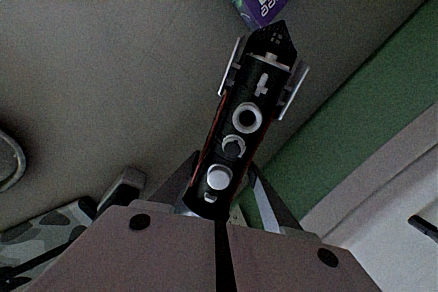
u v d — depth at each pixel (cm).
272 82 13.7
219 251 5.3
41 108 23.4
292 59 17.1
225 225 7.1
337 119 30.0
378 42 30.1
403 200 10.8
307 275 6.3
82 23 21.3
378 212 11.1
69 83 23.0
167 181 11.7
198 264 5.7
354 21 28.0
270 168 34.9
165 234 6.5
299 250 7.2
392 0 28.2
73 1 20.6
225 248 5.5
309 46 27.8
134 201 9.0
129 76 23.9
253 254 6.5
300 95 30.5
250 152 16.3
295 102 30.8
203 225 7.2
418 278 14.2
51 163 26.0
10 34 20.7
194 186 18.6
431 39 26.9
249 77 13.9
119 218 6.7
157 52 23.6
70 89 23.2
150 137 27.5
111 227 6.3
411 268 13.5
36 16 20.5
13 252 28.2
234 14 24.0
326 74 30.2
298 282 6.0
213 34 24.2
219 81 26.6
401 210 10.9
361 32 28.8
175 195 10.5
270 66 13.2
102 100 24.3
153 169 29.6
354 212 11.9
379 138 24.3
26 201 27.3
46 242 28.7
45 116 23.8
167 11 22.3
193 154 16.9
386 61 29.6
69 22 21.1
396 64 28.2
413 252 12.8
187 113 27.4
